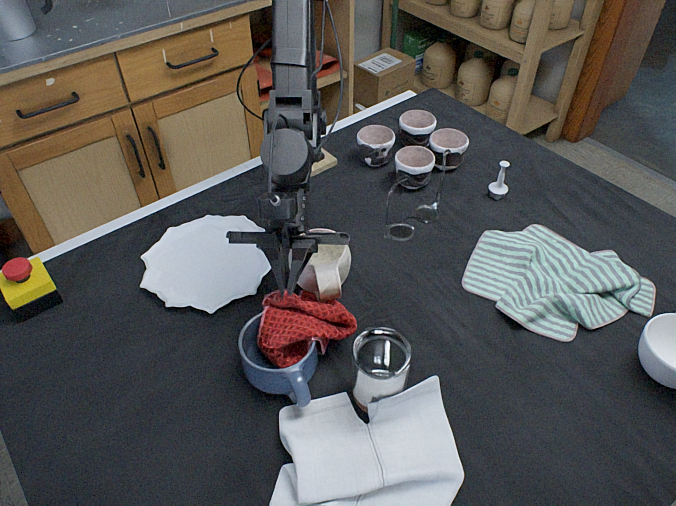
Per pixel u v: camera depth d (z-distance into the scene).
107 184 1.501
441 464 0.658
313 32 0.888
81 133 1.368
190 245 0.953
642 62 2.927
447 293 0.876
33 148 1.317
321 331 0.737
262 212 0.679
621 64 2.452
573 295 0.825
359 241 0.963
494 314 0.845
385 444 0.694
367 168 1.111
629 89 2.732
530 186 1.062
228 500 0.656
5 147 1.296
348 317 0.757
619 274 0.853
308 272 0.808
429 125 1.143
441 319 0.840
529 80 2.017
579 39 2.096
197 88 1.492
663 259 0.920
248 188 1.073
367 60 2.183
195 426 0.724
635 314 0.840
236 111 1.620
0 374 0.785
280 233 0.764
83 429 0.724
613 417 0.722
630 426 0.712
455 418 0.725
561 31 2.062
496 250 0.930
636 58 2.509
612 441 0.698
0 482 1.406
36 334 0.834
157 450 0.701
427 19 2.259
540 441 0.700
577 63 2.159
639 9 2.067
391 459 0.668
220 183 1.086
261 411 0.737
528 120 2.294
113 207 1.554
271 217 0.680
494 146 1.157
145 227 0.999
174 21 1.326
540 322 0.825
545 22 1.867
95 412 0.741
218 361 0.794
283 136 0.699
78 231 1.530
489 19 2.060
